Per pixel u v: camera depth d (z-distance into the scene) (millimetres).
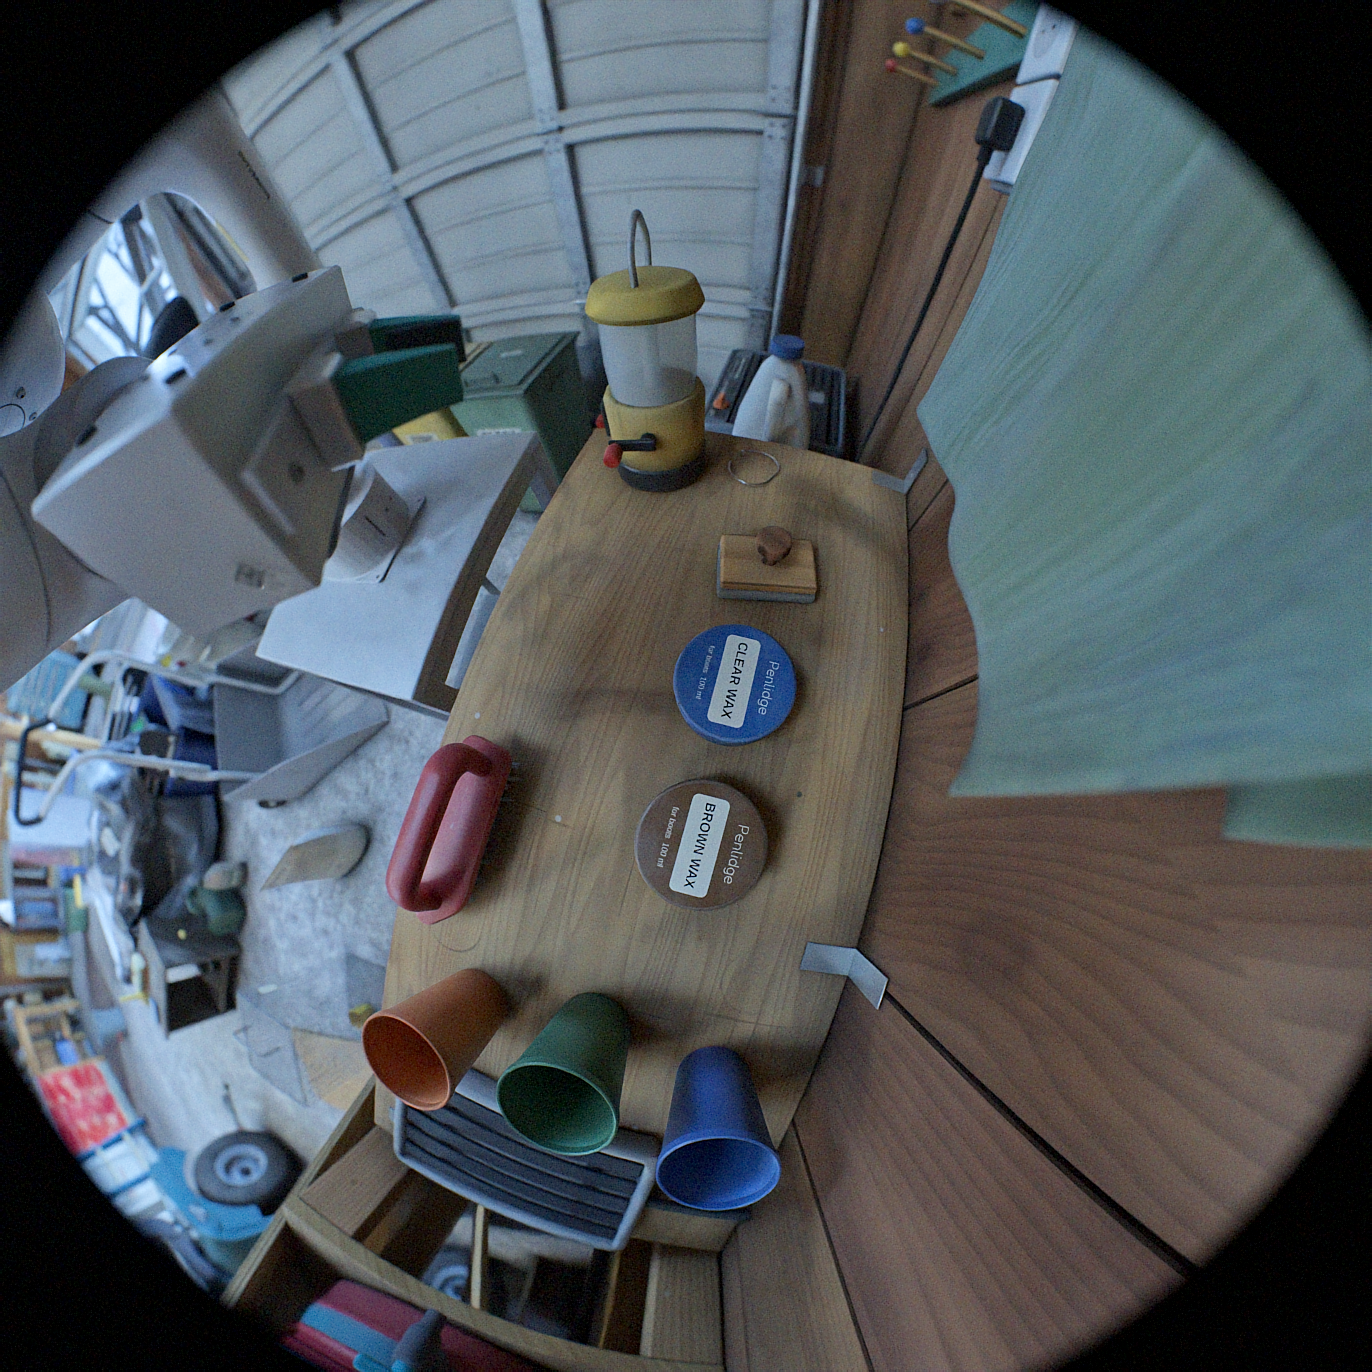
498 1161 156
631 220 132
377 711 1017
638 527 346
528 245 648
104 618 1203
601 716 293
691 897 220
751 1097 162
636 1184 155
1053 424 51
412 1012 150
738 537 309
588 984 233
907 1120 104
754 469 368
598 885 256
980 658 93
